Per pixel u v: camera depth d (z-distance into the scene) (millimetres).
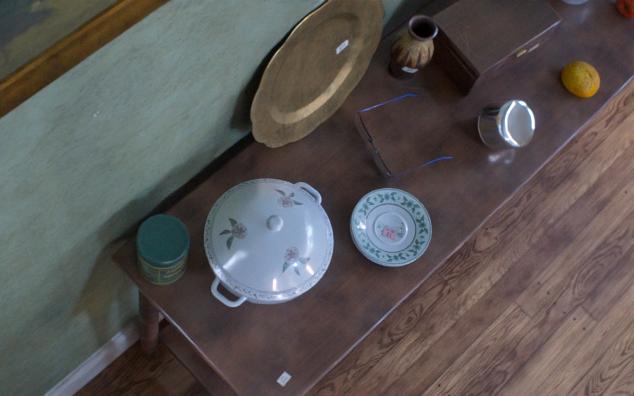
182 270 1518
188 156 1521
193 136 1463
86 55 935
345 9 1493
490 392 2380
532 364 2425
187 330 1517
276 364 1522
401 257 1596
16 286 1379
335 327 1560
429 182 1683
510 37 1714
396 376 2355
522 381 2404
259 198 1452
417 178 1682
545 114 1775
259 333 1536
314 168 1655
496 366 2407
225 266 1433
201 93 1342
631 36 1877
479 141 1730
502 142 1665
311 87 1601
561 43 1840
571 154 2667
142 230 1439
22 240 1258
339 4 1465
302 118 1630
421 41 1616
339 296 1580
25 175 1106
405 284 1607
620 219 2620
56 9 851
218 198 1606
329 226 1496
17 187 1115
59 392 2081
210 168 1668
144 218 1603
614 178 2664
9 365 1668
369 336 2380
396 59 1671
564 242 2565
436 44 1735
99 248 1542
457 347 2408
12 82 878
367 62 1666
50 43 891
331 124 1691
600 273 2550
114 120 1182
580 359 2452
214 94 1386
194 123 1419
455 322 2431
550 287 2510
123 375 2244
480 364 2402
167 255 1432
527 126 1679
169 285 1539
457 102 1751
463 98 1757
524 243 2543
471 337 2424
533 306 2483
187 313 1527
